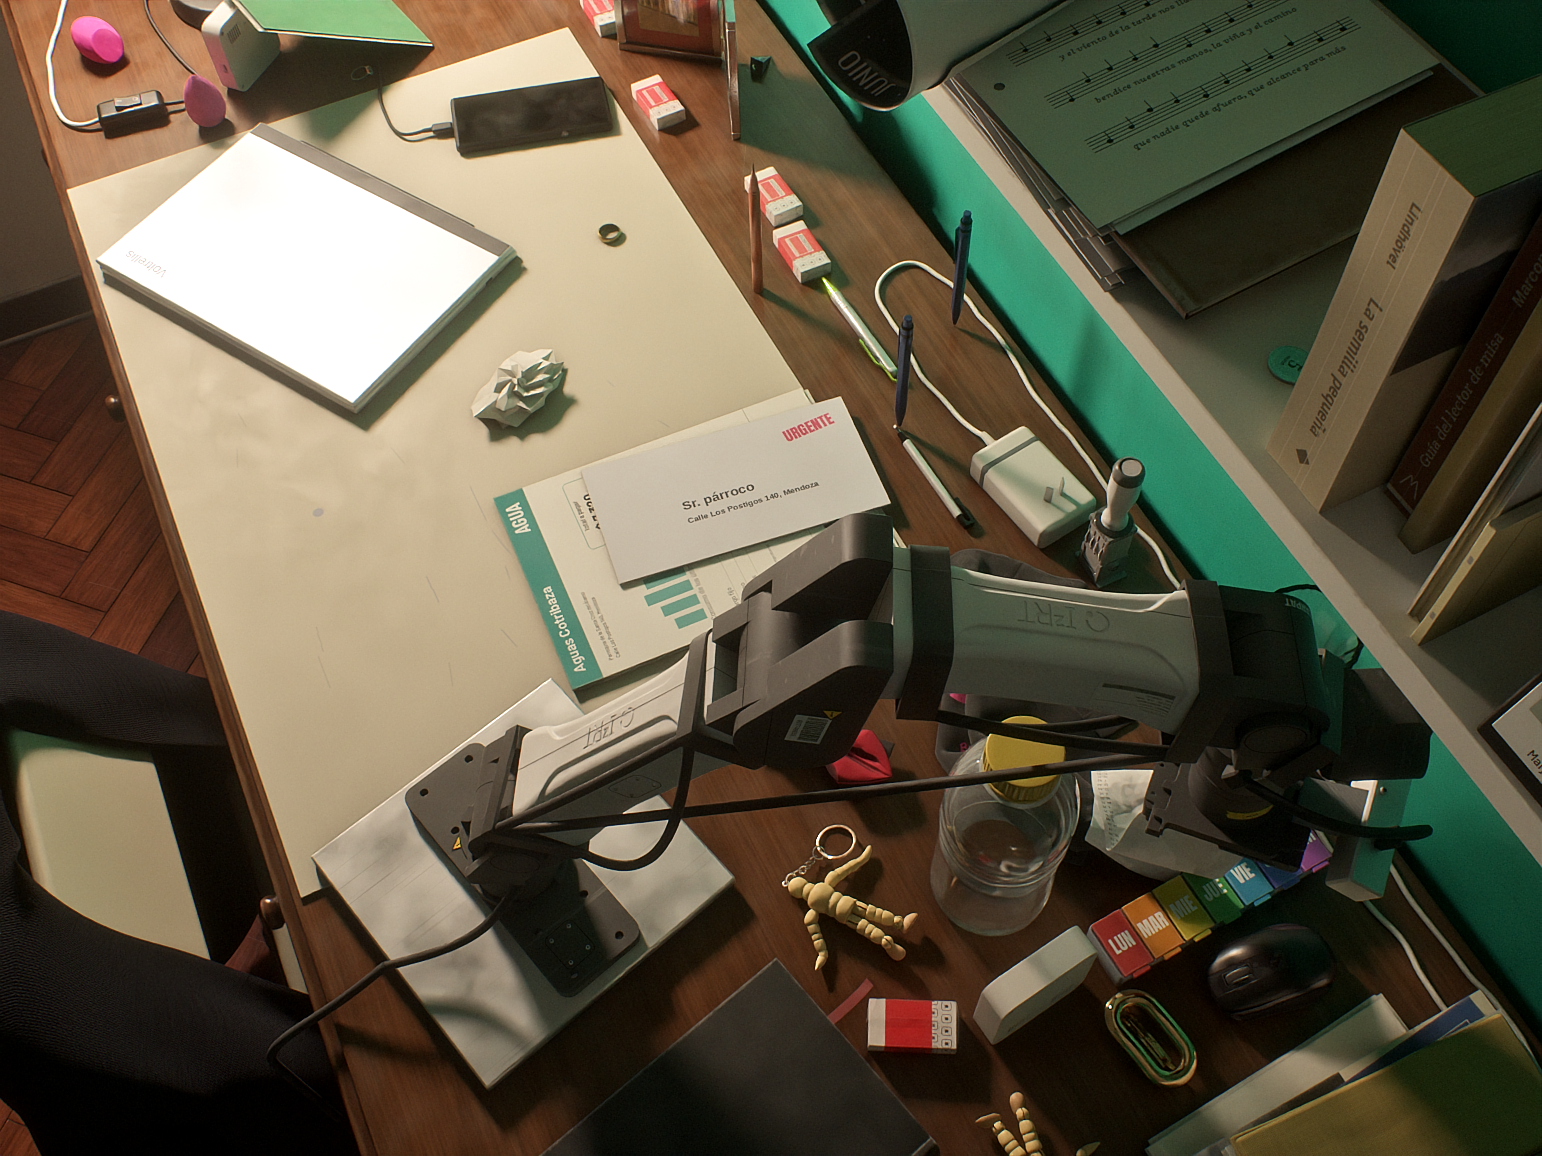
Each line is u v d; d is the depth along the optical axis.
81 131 1.510
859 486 1.252
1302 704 0.755
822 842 1.093
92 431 2.221
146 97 1.509
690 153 1.489
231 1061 1.094
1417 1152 0.895
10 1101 0.964
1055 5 0.769
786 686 0.748
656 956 1.047
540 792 0.906
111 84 1.549
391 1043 1.014
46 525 2.129
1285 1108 0.942
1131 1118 0.986
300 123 1.510
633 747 0.851
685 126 1.510
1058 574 1.218
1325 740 0.774
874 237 1.425
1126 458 1.114
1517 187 0.522
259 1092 1.109
